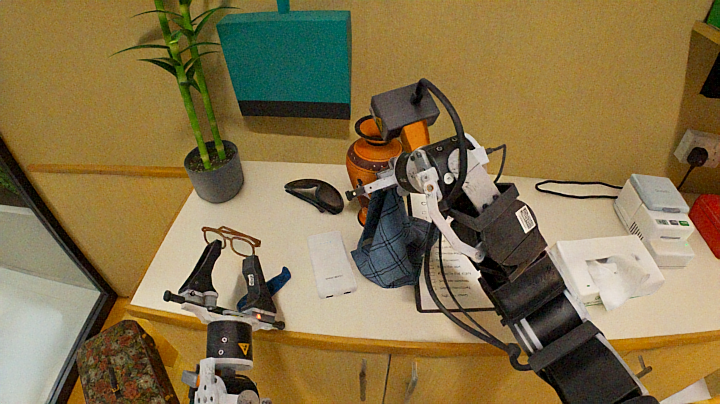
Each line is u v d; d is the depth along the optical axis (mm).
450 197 330
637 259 604
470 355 548
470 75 680
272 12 585
